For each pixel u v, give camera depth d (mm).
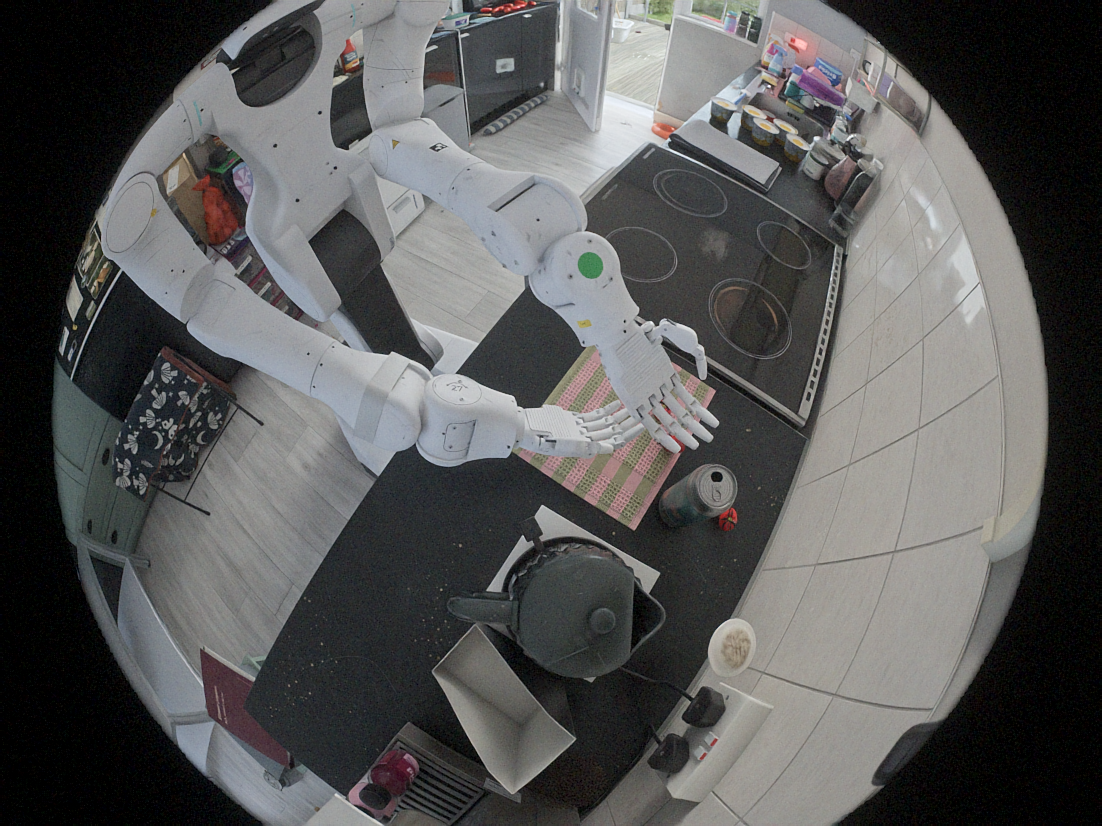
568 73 2401
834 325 800
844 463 504
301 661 519
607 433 579
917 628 198
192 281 347
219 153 978
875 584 298
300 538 1446
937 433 300
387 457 1193
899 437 381
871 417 478
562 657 338
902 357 440
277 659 514
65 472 599
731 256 804
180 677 919
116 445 871
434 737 491
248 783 876
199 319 386
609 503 632
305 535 1452
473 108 2099
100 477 950
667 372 503
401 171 486
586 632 345
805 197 943
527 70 2203
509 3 1786
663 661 547
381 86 416
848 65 1110
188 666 962
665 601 581
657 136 2411
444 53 1558
